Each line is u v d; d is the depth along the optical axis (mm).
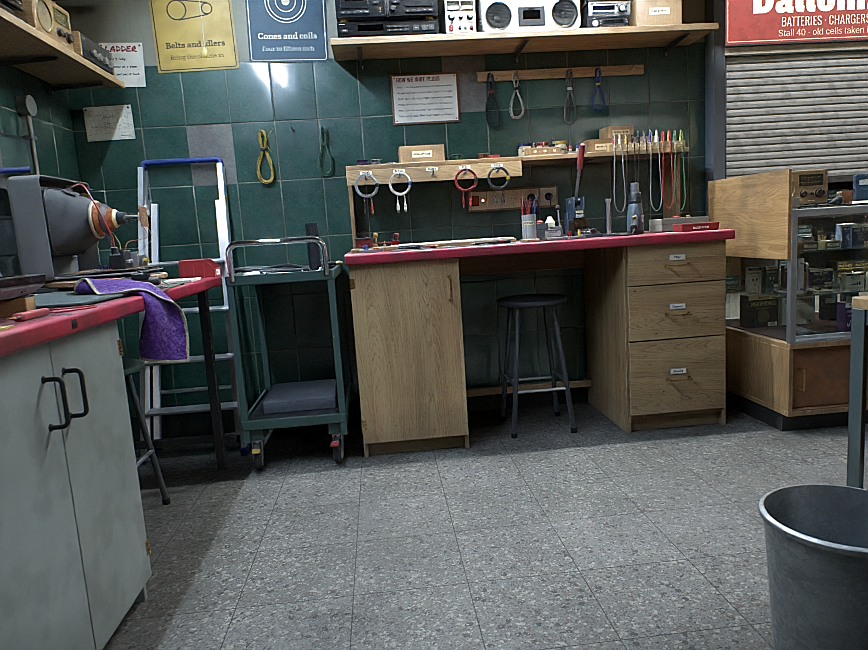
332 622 1574
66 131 2881
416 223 3149
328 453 2810
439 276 2625
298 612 1625
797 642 1095
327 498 2325
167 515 2268
